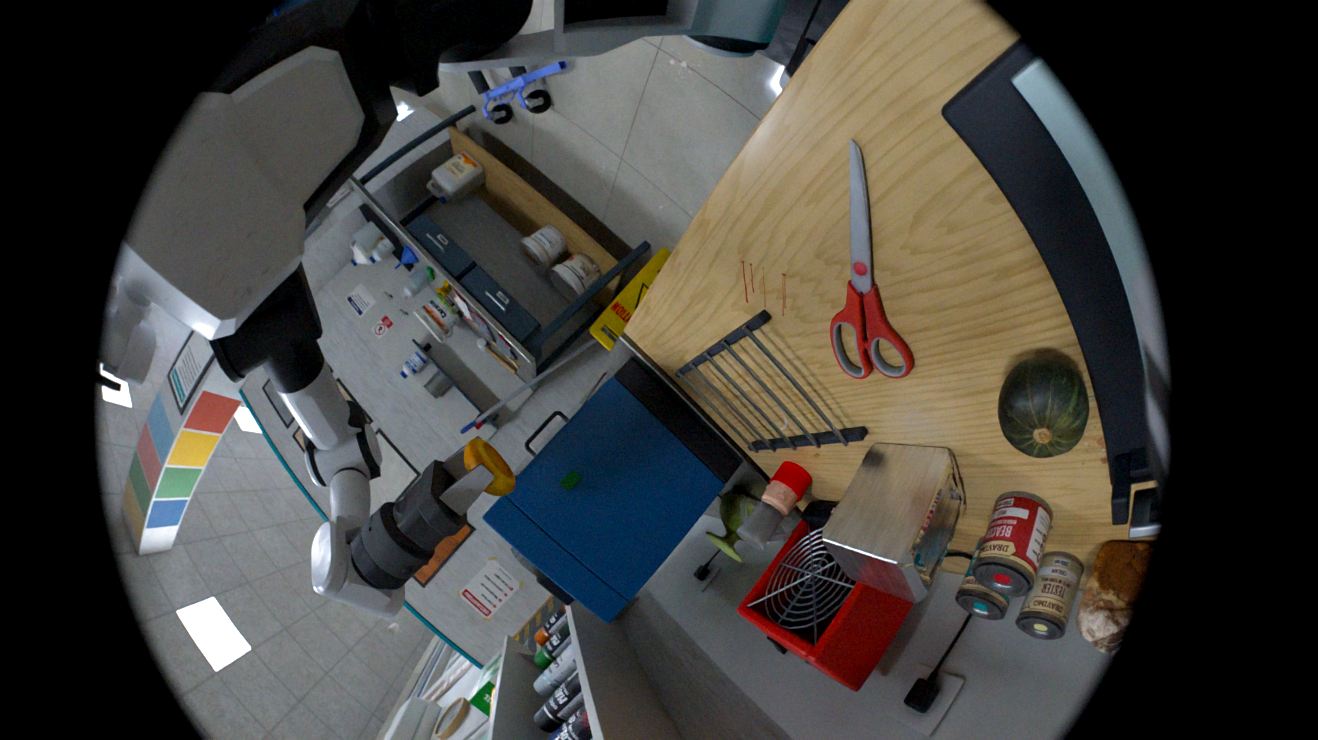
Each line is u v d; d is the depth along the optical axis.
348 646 2.910
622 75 1.075
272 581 2.573
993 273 0.157
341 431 0.495
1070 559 0.195
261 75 0.096
